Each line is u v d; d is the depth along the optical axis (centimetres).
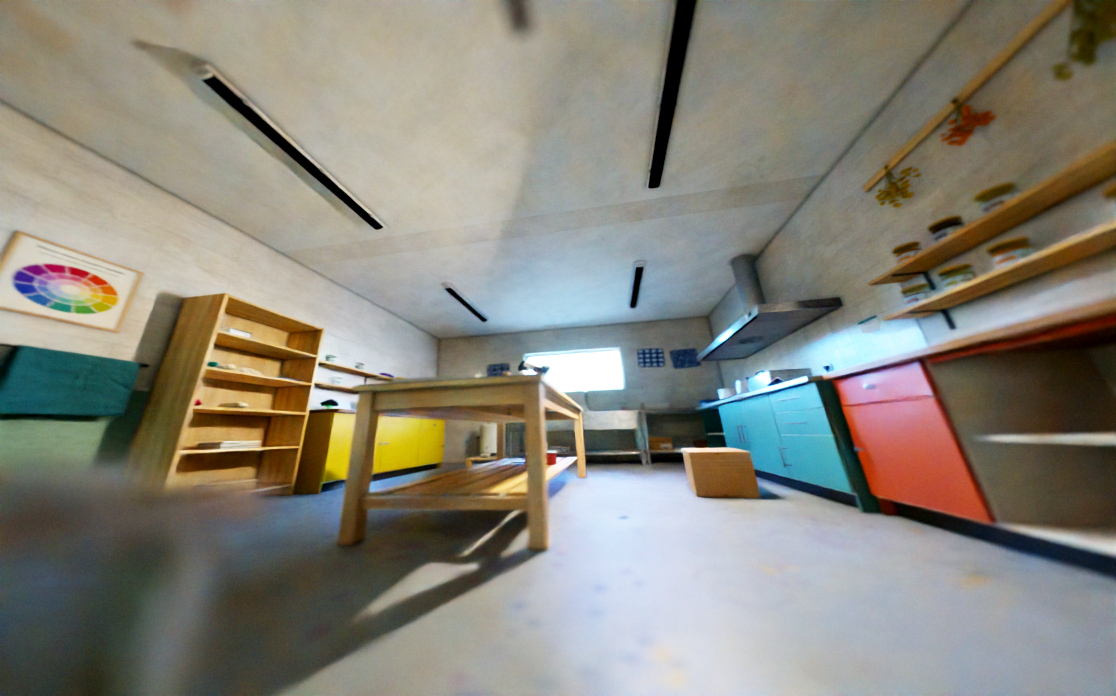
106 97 162.1
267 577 99.5
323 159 201.6
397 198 236.3
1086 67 107.1
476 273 348.9
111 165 198.2
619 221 269.9
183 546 23.9
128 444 192.6
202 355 206.1
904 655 57.8
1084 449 104.0
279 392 280.9
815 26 142.1
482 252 309.3
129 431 193.6
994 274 123.1
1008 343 95.4
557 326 529.7
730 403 295.7
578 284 382.1
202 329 213.4
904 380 127.7
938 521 127.3
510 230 277.4
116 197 198.8
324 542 132.0
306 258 310.3
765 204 254.7
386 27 137.9
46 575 106.4
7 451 153.9
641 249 312.5
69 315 175.8
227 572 104.3
